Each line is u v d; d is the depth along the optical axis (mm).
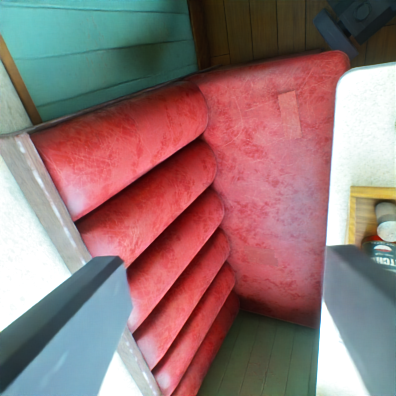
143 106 660
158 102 700
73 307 54
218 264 1074
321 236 959
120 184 617
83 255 543
